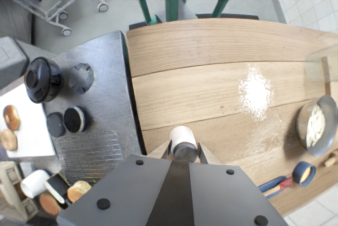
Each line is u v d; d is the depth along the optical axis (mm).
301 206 265
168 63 272
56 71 218
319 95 281
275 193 317
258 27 255
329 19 521
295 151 307
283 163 312
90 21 1037
